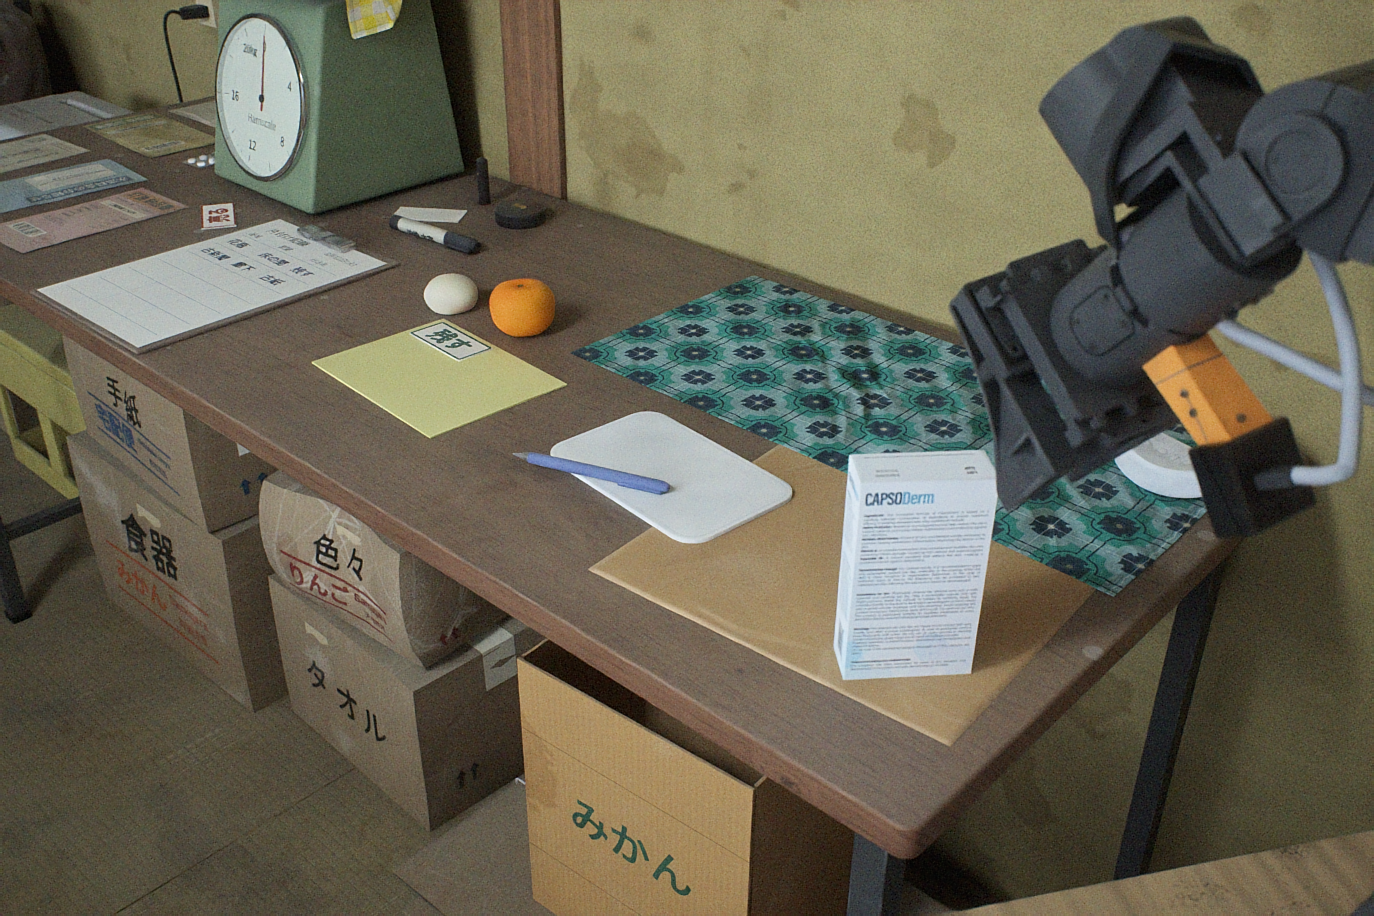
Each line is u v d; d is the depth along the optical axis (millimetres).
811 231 1449
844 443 1144
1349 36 1015
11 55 2348
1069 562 990
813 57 1363
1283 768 1290
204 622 1898
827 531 1025
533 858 1502
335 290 1427
